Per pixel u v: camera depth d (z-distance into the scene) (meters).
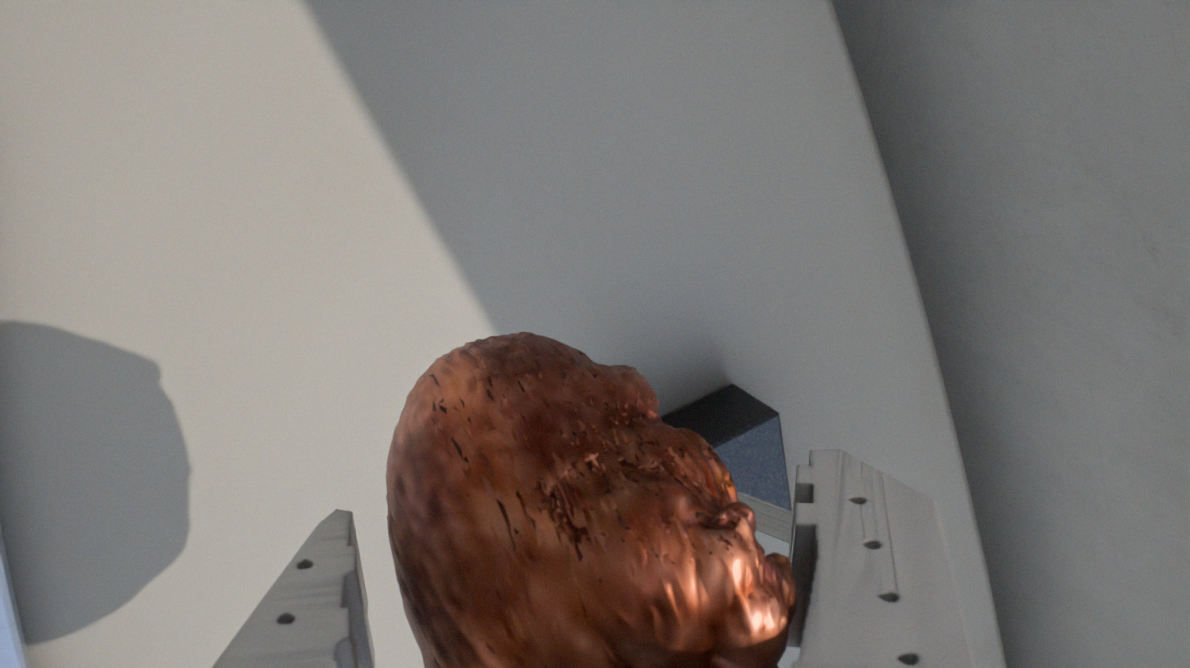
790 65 0.217
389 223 0.186
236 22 0.160
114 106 0.154
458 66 0.182
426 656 0.100
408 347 0.196
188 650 0.194
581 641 0.083
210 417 0.181
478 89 0.185
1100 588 0.329
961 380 0.336
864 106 0.233
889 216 0.247
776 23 0.212
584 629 0.083
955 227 0.286
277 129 0.170
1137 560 0.297
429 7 0.175
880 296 0.255
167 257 0.167
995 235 0.271
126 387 0.171
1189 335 0.221
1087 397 0.275
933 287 0.317
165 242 0.166
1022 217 0.255
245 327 0.179
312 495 0.196
